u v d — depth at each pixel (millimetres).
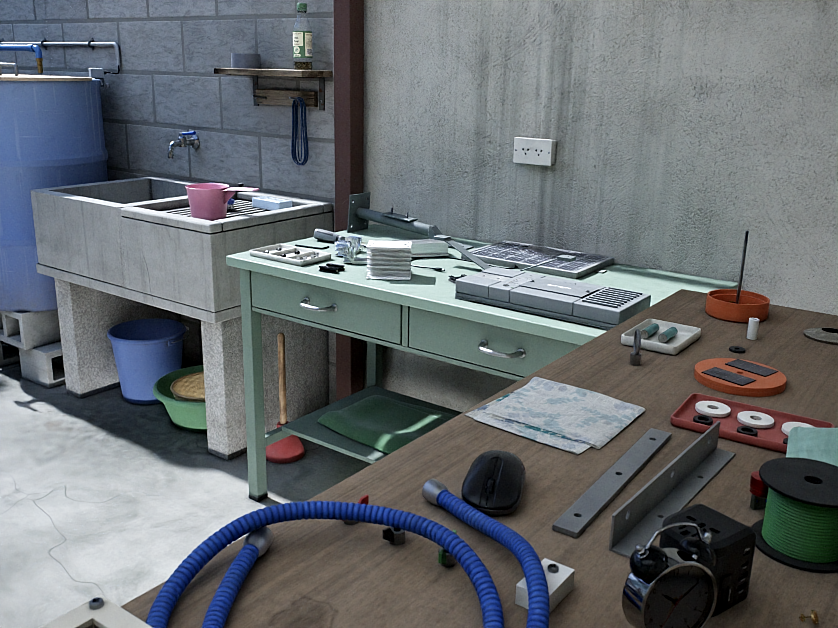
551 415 1023
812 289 2020
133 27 3321
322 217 2850
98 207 2780
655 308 1506
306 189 2951
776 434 986
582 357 1244
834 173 1936
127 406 3159
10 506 2441
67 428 2962
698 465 904
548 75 2307
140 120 3424
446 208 2609
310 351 2975
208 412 2749
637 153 2205
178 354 3200
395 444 2379
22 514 2399
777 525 742
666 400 1088
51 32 3659
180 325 3279
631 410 1040
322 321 2165
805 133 1954
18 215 3169
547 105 2328
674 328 1333
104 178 3416
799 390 1132
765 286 2084
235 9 2965
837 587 700
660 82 2128
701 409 1039
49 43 3652
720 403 1059
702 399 1079
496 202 2496
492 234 2529
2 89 3035
